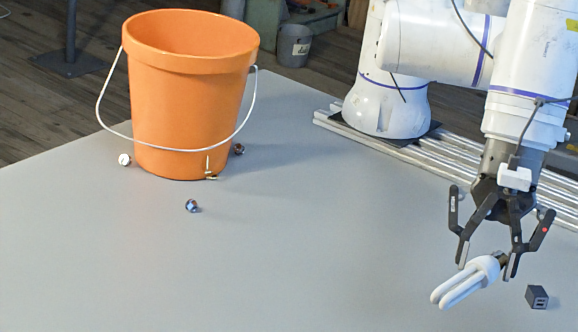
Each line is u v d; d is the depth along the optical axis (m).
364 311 1.667
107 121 4.105
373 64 2.164
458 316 1.688
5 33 4.817
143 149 1.976
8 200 1.837
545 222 1.255
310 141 2.220
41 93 4.266
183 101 1.882
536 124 1.220
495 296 1.757
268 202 1.952
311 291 1.699
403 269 1.798
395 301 1.704
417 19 1.348
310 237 1.856
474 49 1.337
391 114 2.181
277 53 4.905
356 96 2.222
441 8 1.364
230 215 1.890
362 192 2.038
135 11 5.322
